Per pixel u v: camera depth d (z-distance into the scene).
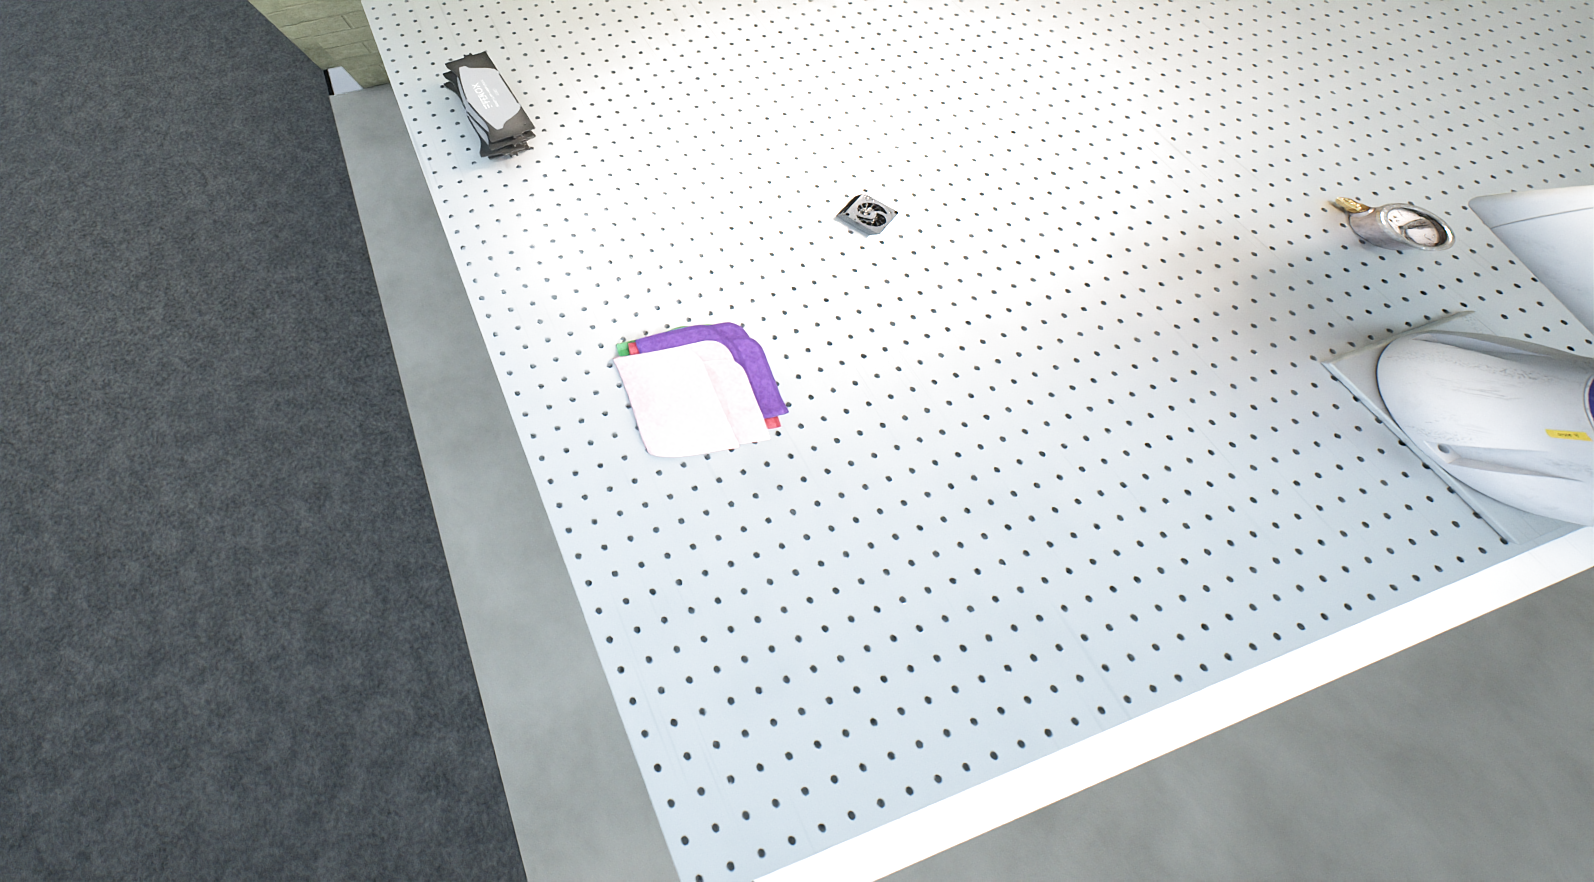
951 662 0.458
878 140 0.692
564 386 0.564
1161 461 0.524
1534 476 0.465
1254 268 0.609
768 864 0.407
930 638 0.466
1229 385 0.554
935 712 0.444
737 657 0.462
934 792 0.423
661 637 0.469
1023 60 0.747
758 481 0.522
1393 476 0.515
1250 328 0.579
